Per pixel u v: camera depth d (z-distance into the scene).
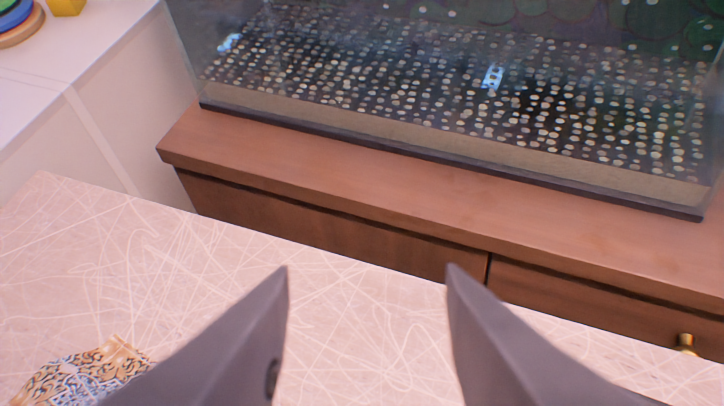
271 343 0.108
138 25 0.825
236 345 0.090
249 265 0.542
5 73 0.767
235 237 0.565
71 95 0.744
